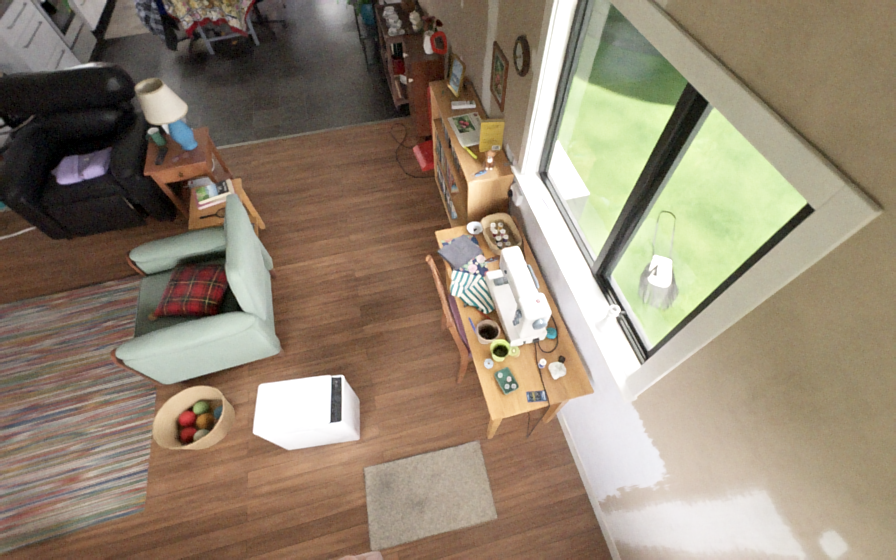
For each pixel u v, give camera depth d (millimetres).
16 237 3244
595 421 1963
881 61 612
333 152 3780
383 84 4362
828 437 823
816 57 696
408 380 2610
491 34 2207
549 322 2010
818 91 704
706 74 901
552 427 2453
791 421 899
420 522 2183
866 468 763
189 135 2887
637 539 1791
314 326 2818
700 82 922
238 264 2008
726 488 1154
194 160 2907
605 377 1754
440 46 3274
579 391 1824
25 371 2641
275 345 2485
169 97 2640
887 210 645
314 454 2373
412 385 2593
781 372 897
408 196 3478
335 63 4581
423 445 2399
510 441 2410
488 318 2015
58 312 2873
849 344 745
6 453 2373
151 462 2351
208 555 2111
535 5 1644
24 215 2899
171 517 2203
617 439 1770
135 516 2206
